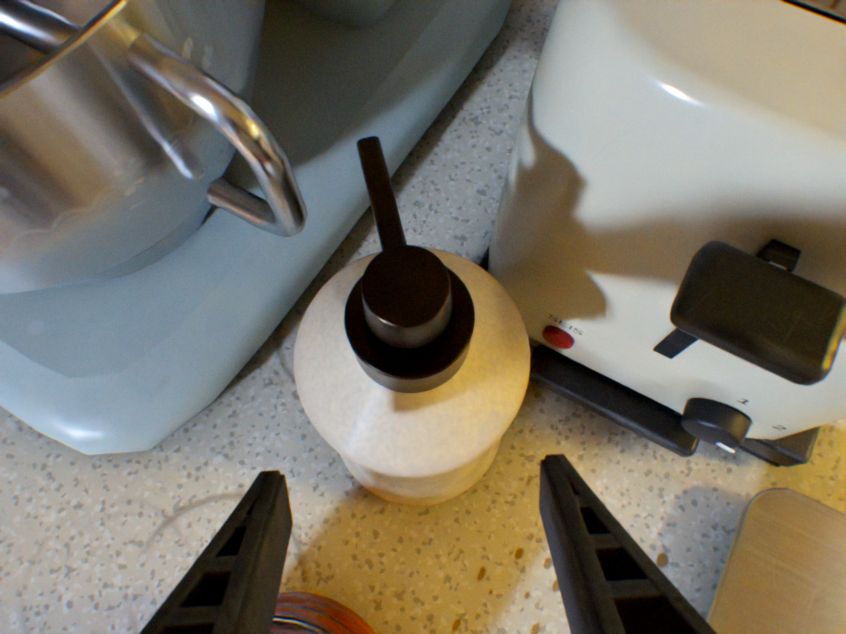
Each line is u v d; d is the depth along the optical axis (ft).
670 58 0.463
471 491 0.952
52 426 0.887
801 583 0.841
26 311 0.916
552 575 0.915
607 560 0.366
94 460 0.965
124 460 0.965
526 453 0.970
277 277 0.953
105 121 0.525
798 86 0.455
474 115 1.164
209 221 0.962
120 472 0.960
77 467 0.962
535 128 0.602
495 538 0.931
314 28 1.078
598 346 0.837
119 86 0.513
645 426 0.914
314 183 0.988
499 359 0.576
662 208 0.542
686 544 0.930
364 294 0.435
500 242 0.825
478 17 1.109
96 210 0.590
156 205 0.671
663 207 0.540
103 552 0.924
